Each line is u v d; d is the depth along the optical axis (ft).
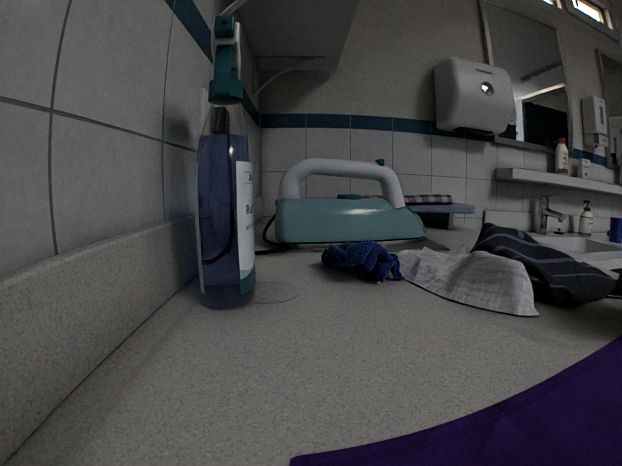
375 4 2.782
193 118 1.103
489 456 0.267
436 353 0.540
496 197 3.258
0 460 0.168
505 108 2.555
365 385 0.458
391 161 3.148
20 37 0.241
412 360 0.524
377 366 0.513
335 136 3.081
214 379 0.466
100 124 0.515
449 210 2.129
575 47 2.839
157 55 0.721
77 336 0.397
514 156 3.164
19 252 0.316
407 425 0.355
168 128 0.877
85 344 0.416
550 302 0.722
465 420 0.342
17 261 0.311
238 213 0.733
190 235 1.010
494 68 2.500
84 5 0.359
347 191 3.196
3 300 0.245
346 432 0.351
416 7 2.789
